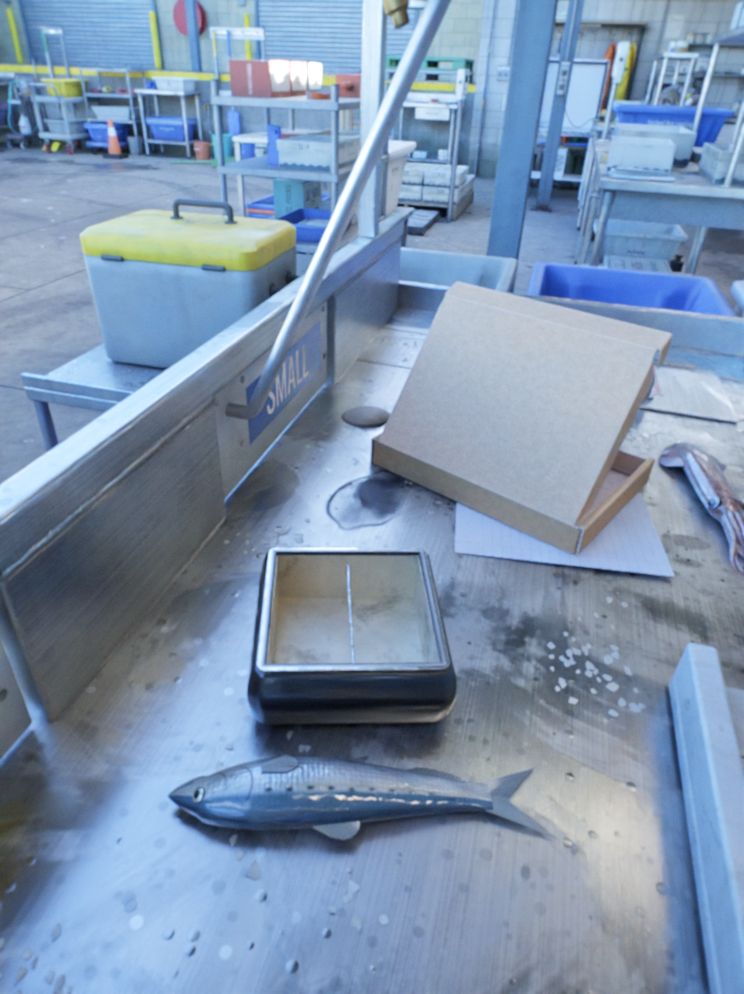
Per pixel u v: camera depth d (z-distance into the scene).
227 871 0.320
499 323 0.595
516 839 0.341
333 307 0.758
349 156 3.169
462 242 5.592
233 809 0.328
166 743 0.377
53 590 0.362
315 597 0.479
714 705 0.365
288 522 0.564
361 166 0.416
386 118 0.398
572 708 0.413
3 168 8.417
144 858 0.323
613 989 0.287
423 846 0.335
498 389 0.583
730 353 0.976
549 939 0.302
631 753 0.388
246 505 0.582
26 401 2.736
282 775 0.339
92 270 1.445
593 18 7.988
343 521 0.570
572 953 0.298
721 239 6.057
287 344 0.499
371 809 0.335
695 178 2.739
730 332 0.960
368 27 0.745
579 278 1.560
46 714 0.380
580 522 0.580
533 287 1.388
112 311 1.490
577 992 0.285
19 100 10.280
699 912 0.315
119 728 0.384
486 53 8.475
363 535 0.554
